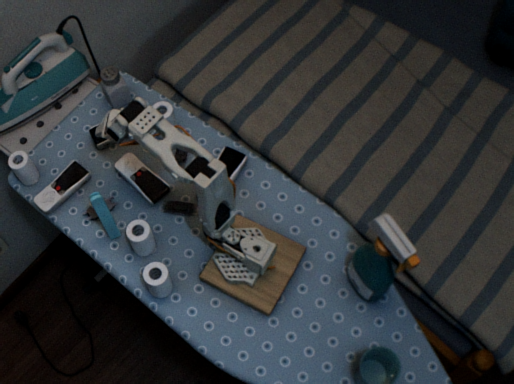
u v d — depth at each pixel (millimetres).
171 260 1060
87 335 1982
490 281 1117
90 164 1197
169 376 1834
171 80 1623
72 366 1958
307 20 1539
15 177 1249
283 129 1440
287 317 949
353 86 1416
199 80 1578
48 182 1215
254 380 931
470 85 1326
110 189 1159
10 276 2052
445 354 1156
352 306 916
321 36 1504
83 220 1153
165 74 1634
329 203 1349
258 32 1579
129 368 1890
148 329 1917
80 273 2078
